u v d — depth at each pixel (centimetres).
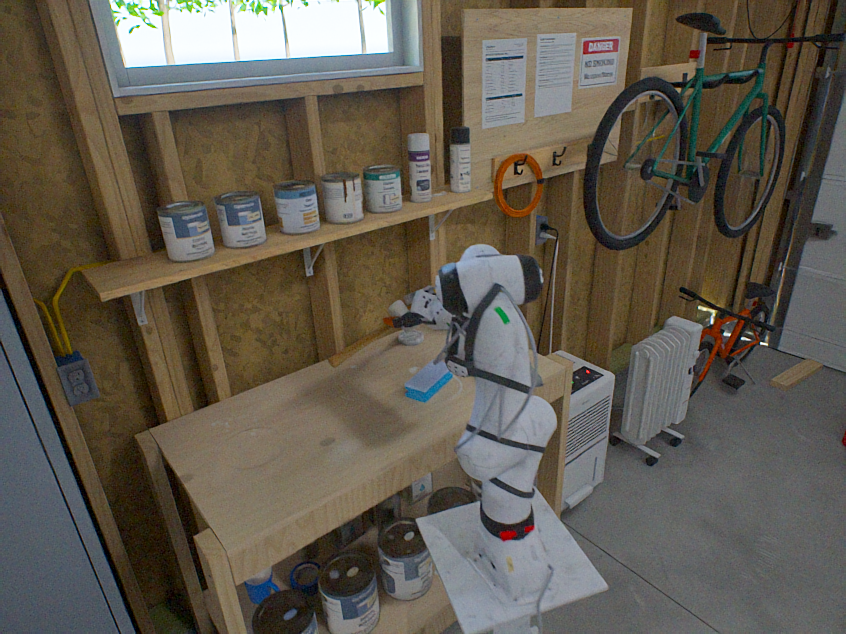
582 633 196.3
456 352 145.7
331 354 197.4
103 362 160.8
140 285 127.7
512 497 122.8
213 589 124.6
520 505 124.3
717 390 324.1
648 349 247.9
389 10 174.9
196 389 181.1
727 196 355.9
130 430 171.9
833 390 319.6
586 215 215.1
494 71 196.3
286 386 176.7
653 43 272.3
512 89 204.2
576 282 295.4
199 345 170.1
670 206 267.7
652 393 253.3
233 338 183.6
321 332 198.3
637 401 261.0
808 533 230.9
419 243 209.8
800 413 302.0
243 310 182.7
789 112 319.9
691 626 197.1
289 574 193.9
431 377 169.3
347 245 199.7
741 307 378.8
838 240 316.3
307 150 166.7
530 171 221.3
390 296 219.4
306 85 157.7
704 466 268.5
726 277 375.8
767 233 348.0
